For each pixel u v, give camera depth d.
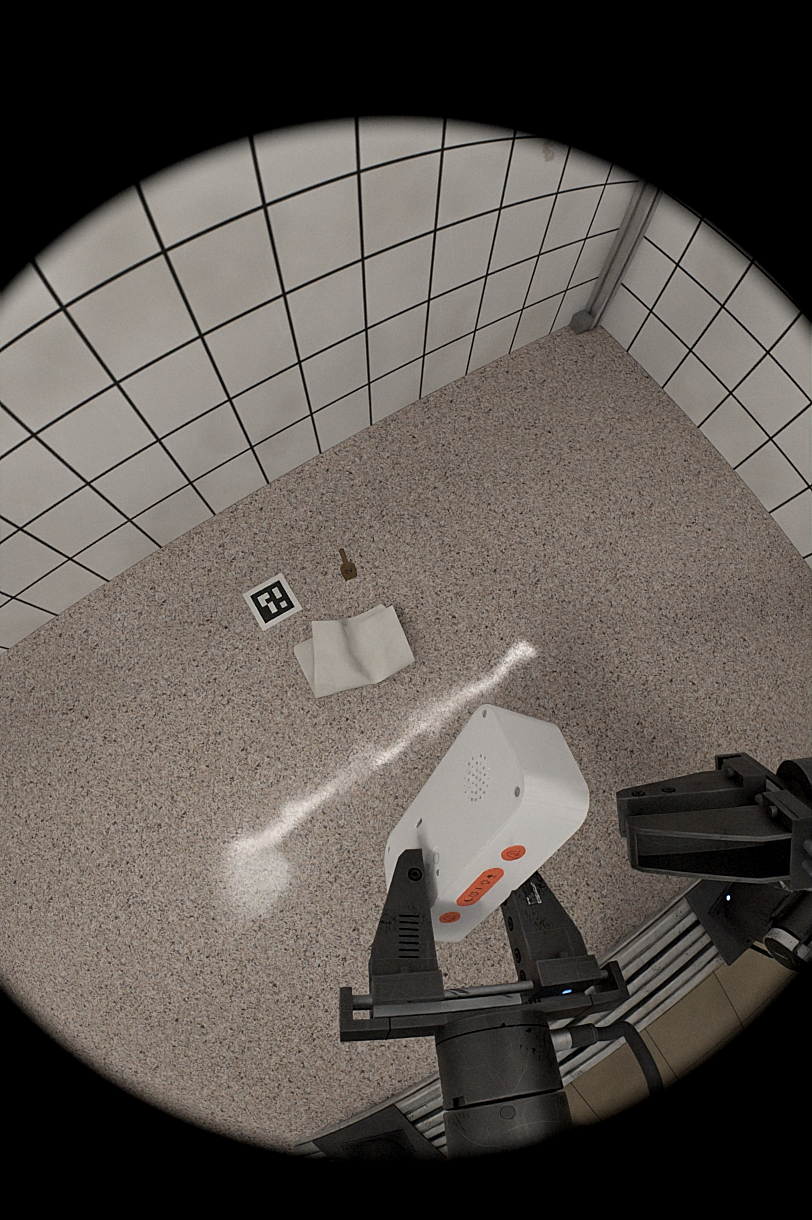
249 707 0.625
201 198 0.301
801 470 0.606
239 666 0.637
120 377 0.404
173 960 0.553
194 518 0.662
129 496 0.546
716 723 0.627
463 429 0.721
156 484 0.557
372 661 0.633
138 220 0.288
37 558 0.531
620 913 0.572
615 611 0.660
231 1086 0.517
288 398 0.566
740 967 1.313
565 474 0.706
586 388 0.743
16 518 0.461
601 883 0.581
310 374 0.551
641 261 0.626
